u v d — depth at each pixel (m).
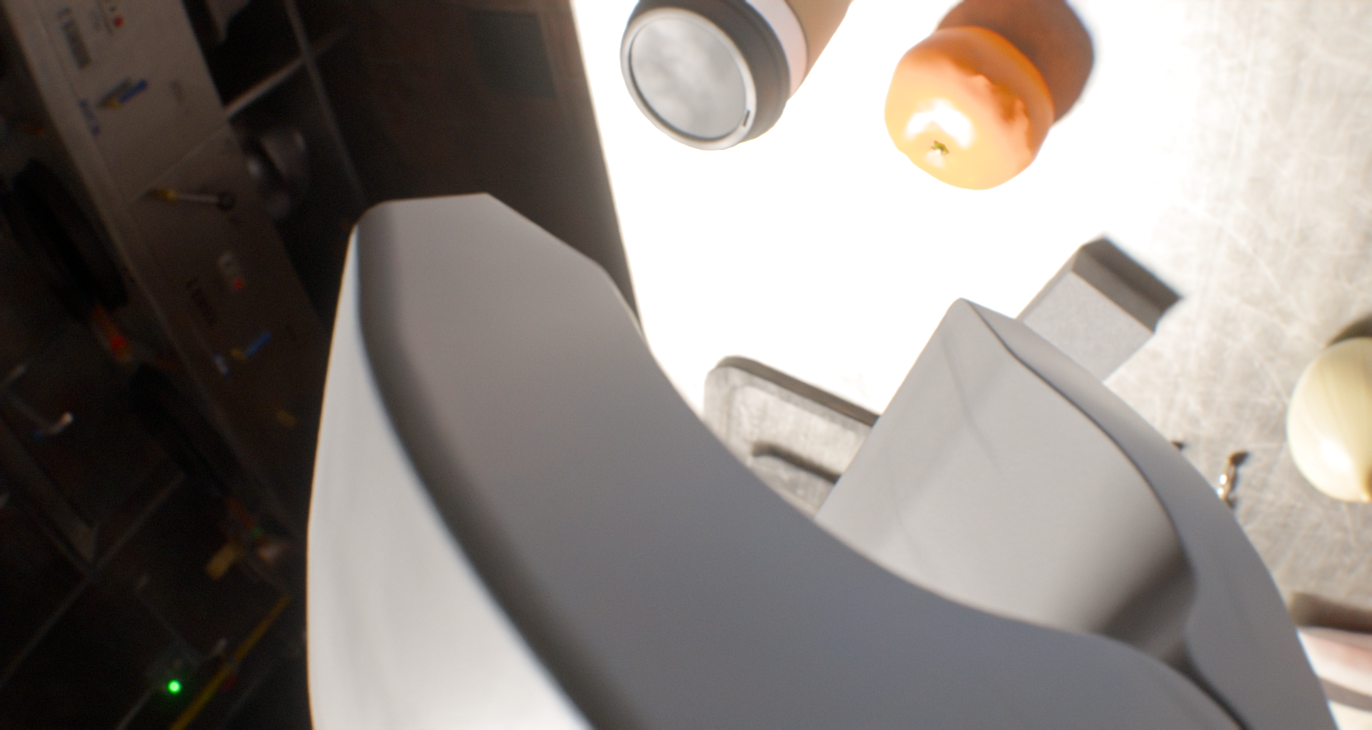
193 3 1.912
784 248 0.487
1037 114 0.319
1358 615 0.418
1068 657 0.065
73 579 2.494
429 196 2.303
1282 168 0.303
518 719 0.054
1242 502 0.423
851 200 0.441
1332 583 0.417
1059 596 0.103
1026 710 0.059
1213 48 0.291
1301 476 0.389
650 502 0.063
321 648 0.098
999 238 0.408
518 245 0.096
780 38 0.293
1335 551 0.403
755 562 0.062
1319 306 0.329
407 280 0.083
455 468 0.060
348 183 2.111
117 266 1.708
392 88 2.081
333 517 0.087
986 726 0.056
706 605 0.057
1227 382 0.384
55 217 1.590
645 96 0.323
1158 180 0.342
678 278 0.549
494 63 1.843
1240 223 0.331
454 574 0.057
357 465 0.075
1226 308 0.360
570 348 0.078
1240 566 0.086
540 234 0.100
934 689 0.058
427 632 0.062
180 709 3.004
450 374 0.069
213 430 2.080
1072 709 0.060
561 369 0.074
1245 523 0.430
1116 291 0.376
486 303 0.082
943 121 0.328
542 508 0.059
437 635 0.061
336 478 0.085
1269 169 0.307
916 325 0.473
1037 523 0.110
